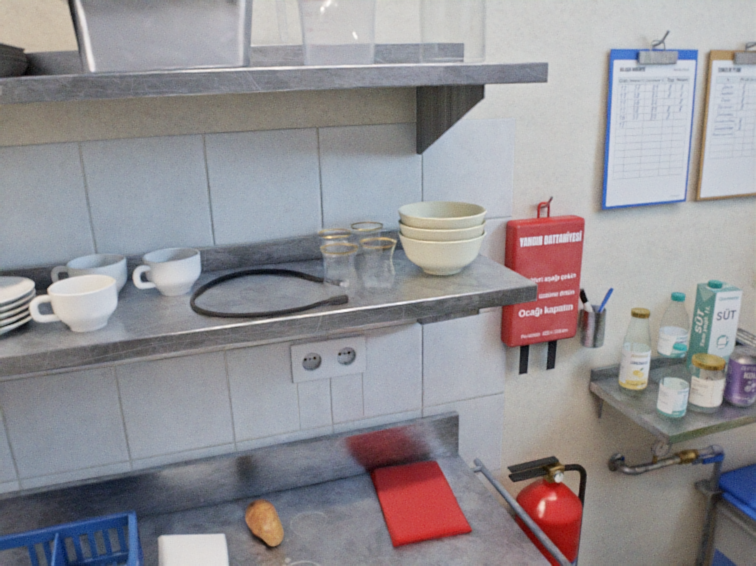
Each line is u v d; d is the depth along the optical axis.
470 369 1.421
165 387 1.218
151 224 1.126
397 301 0.988
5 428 1.147
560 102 1.304
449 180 1.277
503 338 1.403
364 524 1.231
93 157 1.066
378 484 1.334
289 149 1.163
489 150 1.285
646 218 1.455
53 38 0.998
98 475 1.226
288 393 1.301
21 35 0.983
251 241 1.190
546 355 1.477
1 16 0.967
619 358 1.549
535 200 1.351
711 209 1.507
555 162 1.340
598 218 1.414
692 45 1.363
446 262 1.073
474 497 1.301
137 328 0.907
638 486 1.701
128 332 0.893
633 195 1.400
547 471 1.446
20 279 0.952
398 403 1.388
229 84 0.819
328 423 1.349
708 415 1.361
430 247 1.060
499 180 1.311
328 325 0.957
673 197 1.436
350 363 1.322
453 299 1.010
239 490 1.307
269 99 1.128
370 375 1.347
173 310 0.974
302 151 1.171
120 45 0.835
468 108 1.011
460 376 1.418
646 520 1.751
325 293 1.032
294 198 1.191
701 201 1.491
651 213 1.455
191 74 0.801
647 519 1.751
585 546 1.704
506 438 1.510
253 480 1.310
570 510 1.440
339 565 1.128
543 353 1.472
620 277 1.479
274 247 1.191
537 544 1.452
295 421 1.324
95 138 1.059
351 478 1.374
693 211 1.492
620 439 1.628
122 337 0.877
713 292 1.441
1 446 1.153
